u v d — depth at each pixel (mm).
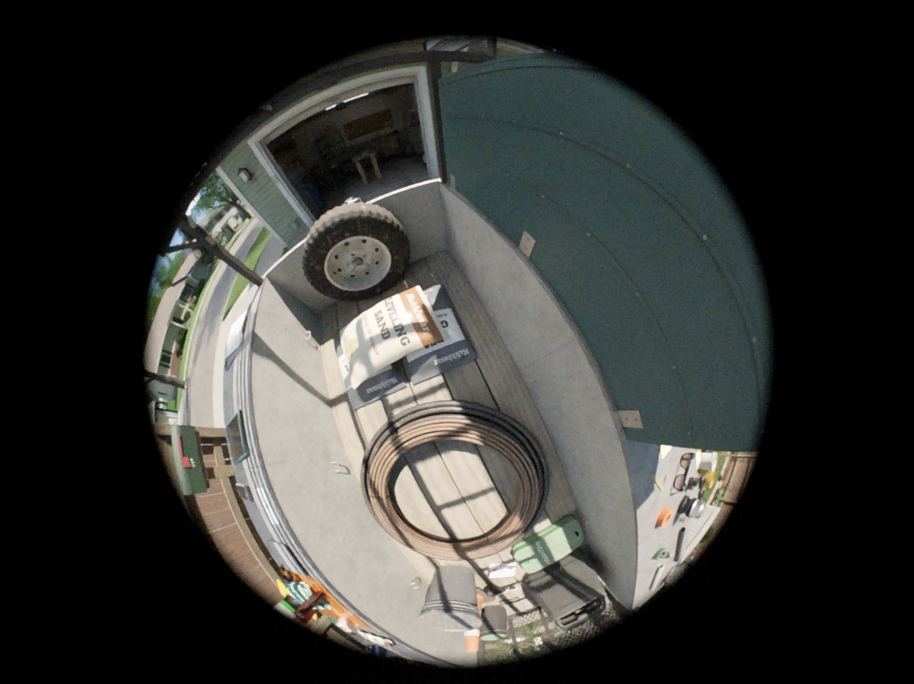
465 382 851
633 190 93
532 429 768
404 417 735
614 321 248
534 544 503
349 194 2555
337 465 643
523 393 821
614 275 208
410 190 609
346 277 813
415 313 769
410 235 876
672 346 139
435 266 1063
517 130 161
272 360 513
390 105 1537
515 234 413
